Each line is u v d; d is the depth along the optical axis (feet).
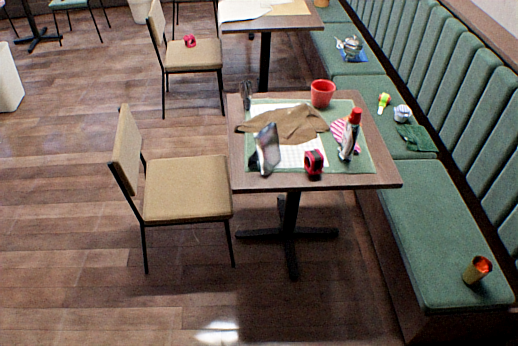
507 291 4.534
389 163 4.816
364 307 6.139
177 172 6.298
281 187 4.648
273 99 5.875
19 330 6.209
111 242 7.321
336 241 7.032
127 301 6.475
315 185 4.633
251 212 7.608
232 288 6.527
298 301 6.291
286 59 11.551
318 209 7.558
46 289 6.709
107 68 11.850
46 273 6.934
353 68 8.186
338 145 5.084
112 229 7.530
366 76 7.948
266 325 6.054
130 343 5.982
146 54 12.296
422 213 5.442
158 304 6.408
